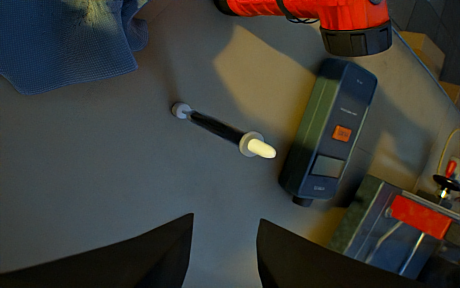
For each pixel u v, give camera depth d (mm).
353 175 442
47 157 240
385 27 176
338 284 63
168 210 310
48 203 249
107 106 254
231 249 366
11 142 222
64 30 208
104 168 267
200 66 284
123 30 199
